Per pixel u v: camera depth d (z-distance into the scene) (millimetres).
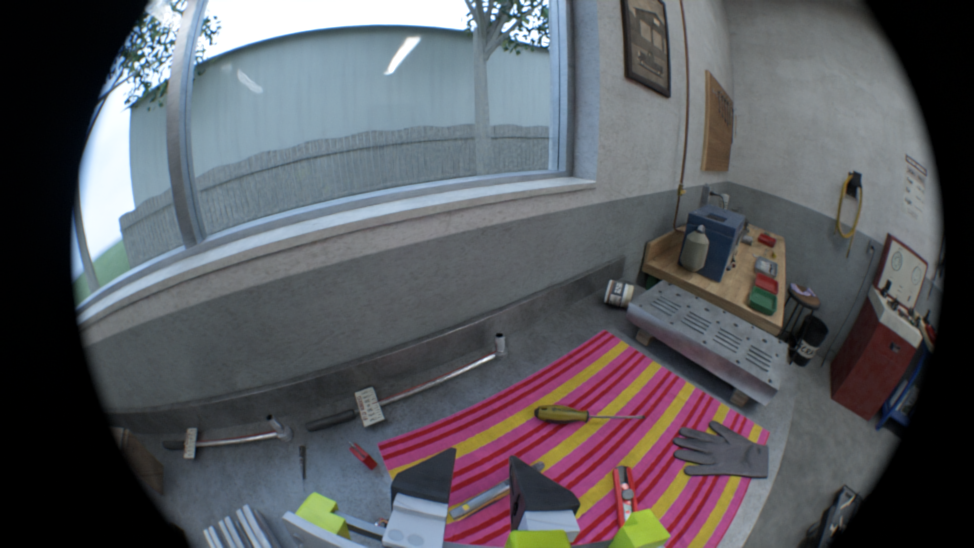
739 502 186
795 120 1106
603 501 281
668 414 418
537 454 379
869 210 634
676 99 875
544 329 703
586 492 301
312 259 374
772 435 277
